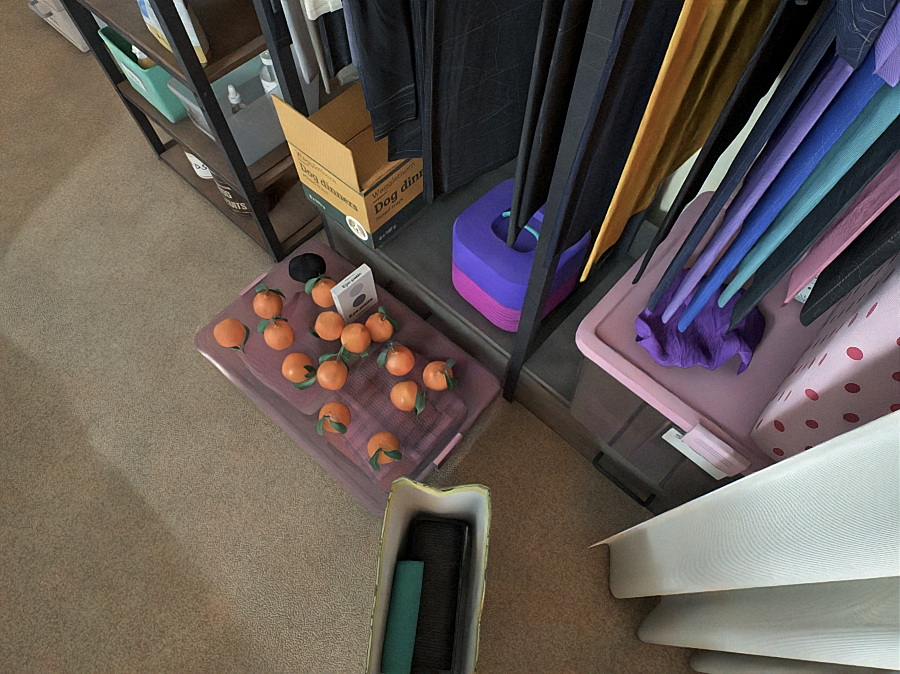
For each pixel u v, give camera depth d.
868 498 0.470
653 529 0.972
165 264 1.592
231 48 1.114
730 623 0.787
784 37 0.548
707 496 0.695
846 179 0.525
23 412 1.390
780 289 0.867
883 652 0.493
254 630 1.172
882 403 0.579
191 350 1.468
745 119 0.765
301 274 1.293
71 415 1.387
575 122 0.624
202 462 1.333
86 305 1.530
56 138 1.816
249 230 1.610
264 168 1.380
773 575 0.594
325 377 1.163
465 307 1.240
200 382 1.427
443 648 1.026
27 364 1.450
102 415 1.387
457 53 0.716
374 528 1.265
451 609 1.061
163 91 1.367
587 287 1.286
